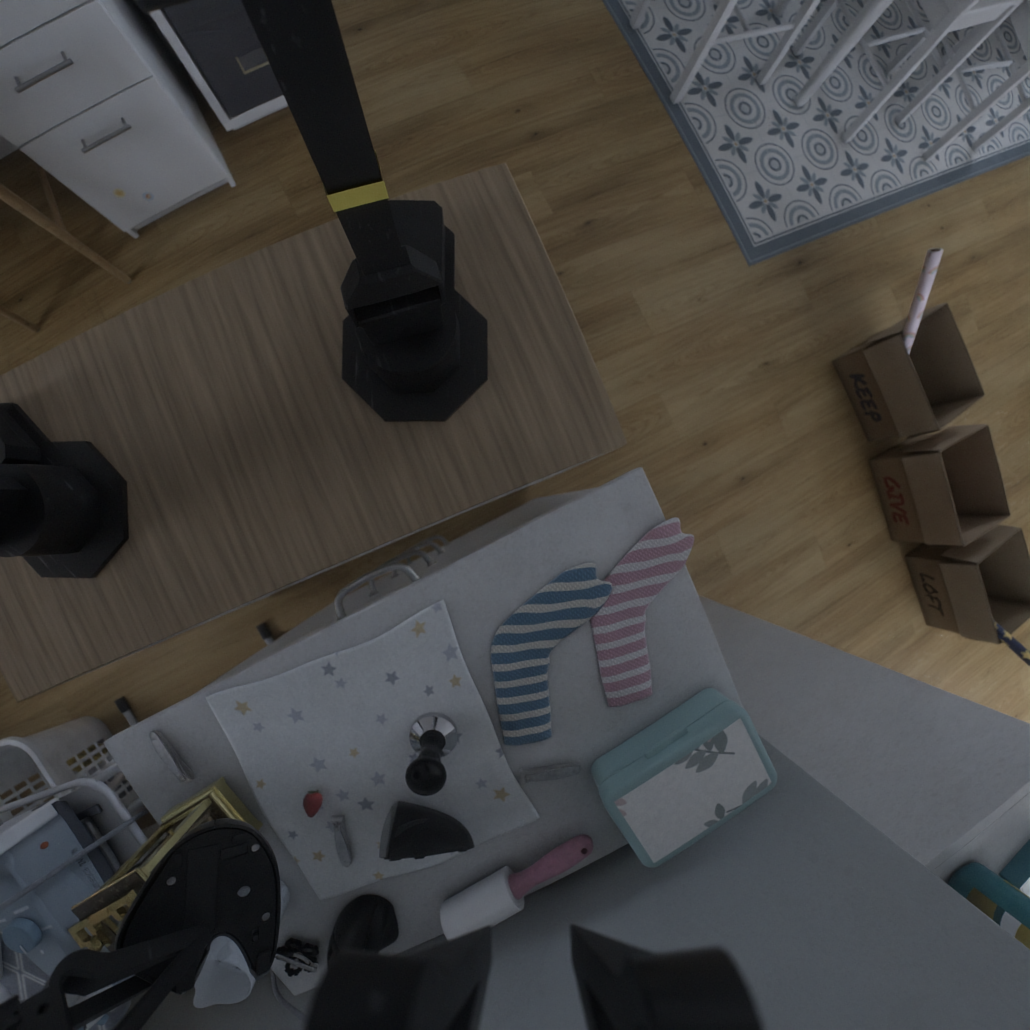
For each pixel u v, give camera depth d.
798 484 1.386
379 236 0.281
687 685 0.465
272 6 0.135
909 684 0.568
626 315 1.292
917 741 0.482
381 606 0.427
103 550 0.477
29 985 0.384
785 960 0.298
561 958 0.389
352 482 0.512
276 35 0.145
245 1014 0.461
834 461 1.396
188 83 1.107
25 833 0.341
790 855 0.378
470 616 0.436
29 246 1.093
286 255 0.485
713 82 1.267
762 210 1.313
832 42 1.300
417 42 1.168
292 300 0.490
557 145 1.235
